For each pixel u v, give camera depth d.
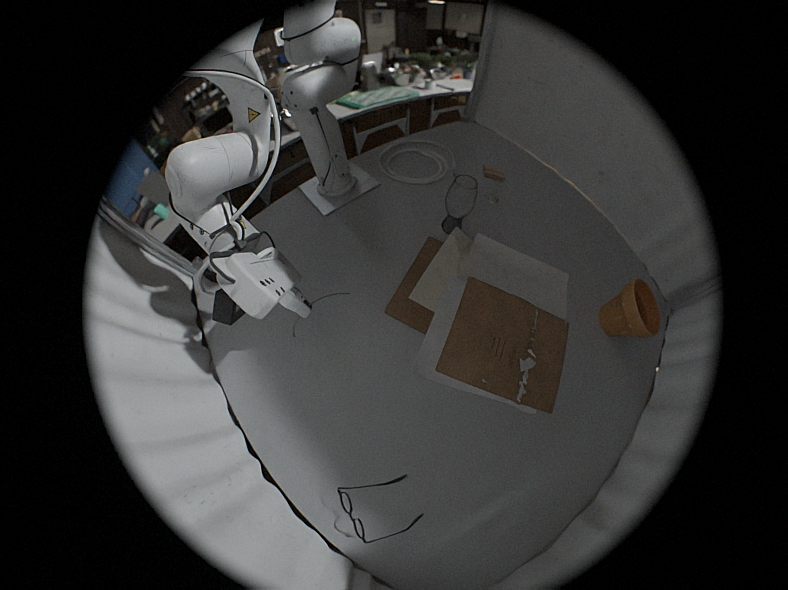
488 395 0.330
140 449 0.079
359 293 0.395
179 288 0.357
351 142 1.901
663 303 0.388
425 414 0.322
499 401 0.326
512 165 0.550
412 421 0.318
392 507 0.265
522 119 0.507
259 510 0.191
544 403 0.316
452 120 2.133
